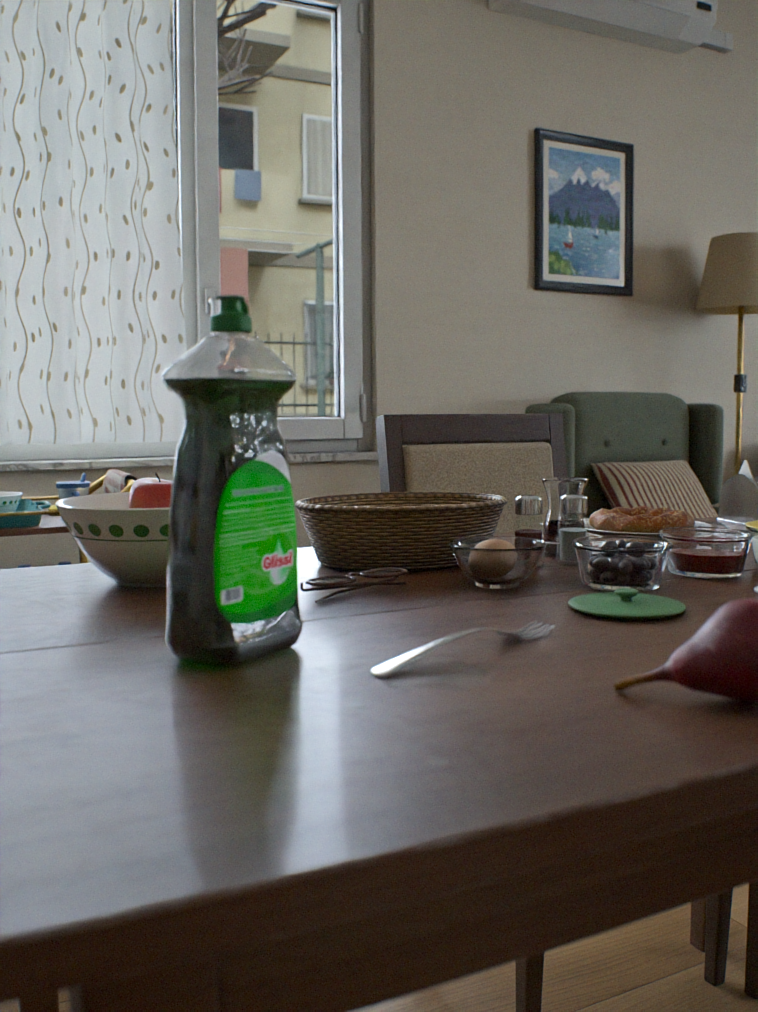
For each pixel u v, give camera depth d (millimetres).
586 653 703
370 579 1028
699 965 1543
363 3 2907
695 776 461
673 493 3036
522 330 3243
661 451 3231
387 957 451
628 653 701
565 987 1492
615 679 633
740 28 3583
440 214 3061
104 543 945
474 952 475
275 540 705
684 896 540
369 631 781
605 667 663
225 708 577
